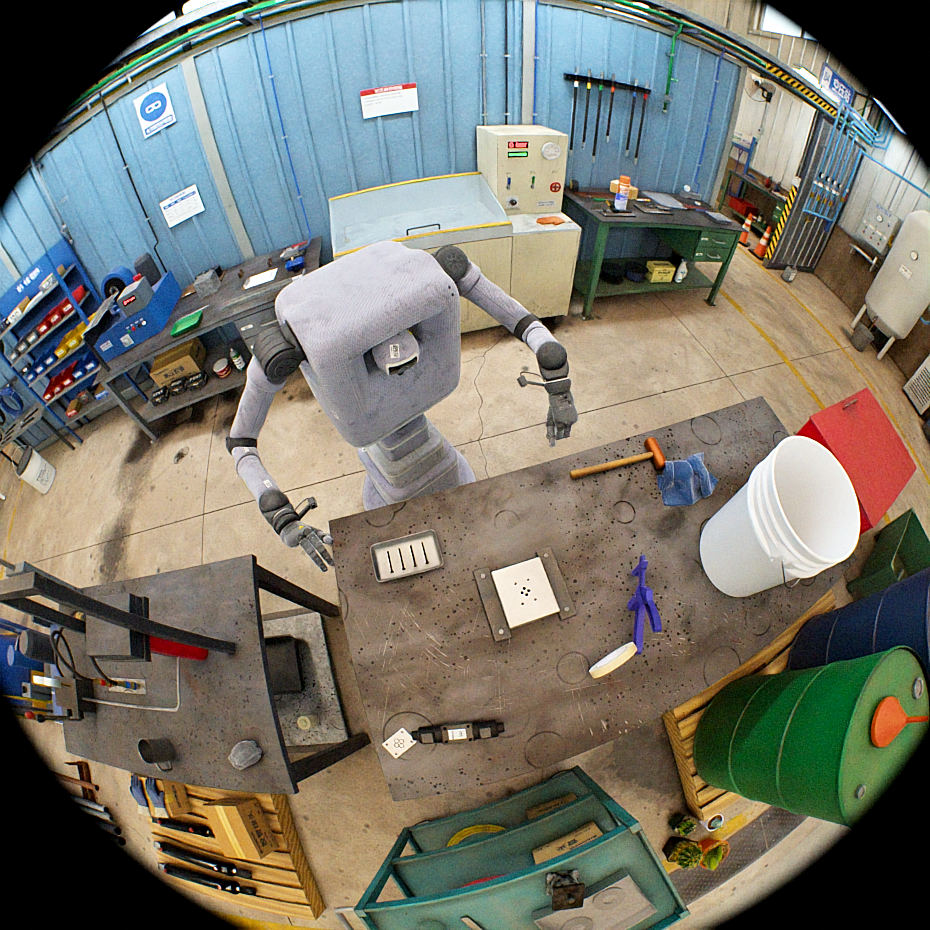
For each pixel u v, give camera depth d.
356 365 0.825
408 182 1.952
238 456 0.855
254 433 0.887
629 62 1.442
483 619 0.816
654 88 1.619
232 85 1.053
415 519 0.957
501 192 1.926
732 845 0.758
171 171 1.309
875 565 1.267
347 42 1.100
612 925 0.321
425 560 0.895
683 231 2.350
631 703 0.683
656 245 3.000
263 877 0.665
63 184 0.839
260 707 0.711
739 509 0.704
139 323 1.591
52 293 1.320
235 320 1.781
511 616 0.781
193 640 0.634
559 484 1.001
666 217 2.092
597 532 0.923
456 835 0.900
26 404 1.762
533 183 1.894
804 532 0.705
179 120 1.060
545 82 1.588
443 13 1.057
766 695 0.861
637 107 1.785
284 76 1.155
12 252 0.846
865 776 0.294
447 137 1.851
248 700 0.717
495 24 1.177
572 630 0.792
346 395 0.850
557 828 0.732
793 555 0.537
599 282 2.669
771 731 0.689
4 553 1.495
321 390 0.836
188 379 2.154
